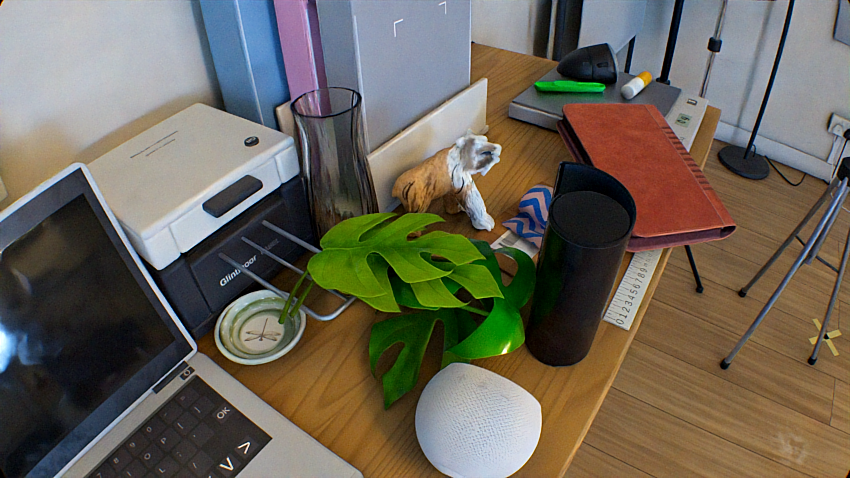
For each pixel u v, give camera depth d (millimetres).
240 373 468
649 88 855
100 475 364
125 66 537
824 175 1947
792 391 1181
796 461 1019
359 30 496
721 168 2032
